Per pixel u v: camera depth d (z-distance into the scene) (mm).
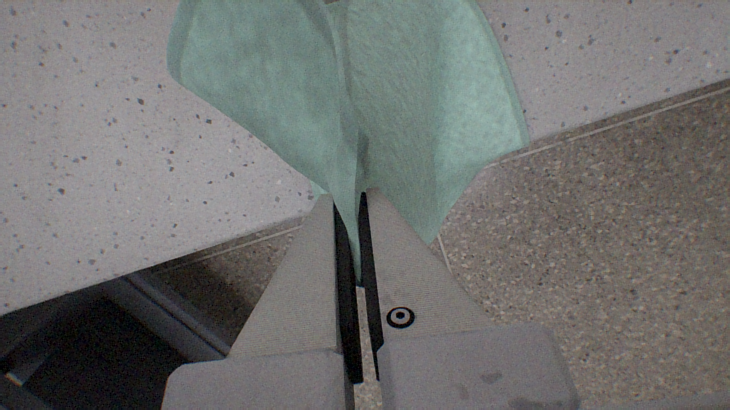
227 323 1205
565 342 1197
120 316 928
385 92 181
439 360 60
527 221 1102
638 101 289
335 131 101
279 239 1131
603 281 1143
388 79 193
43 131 303
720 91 1004
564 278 1144
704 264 1124
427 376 59
